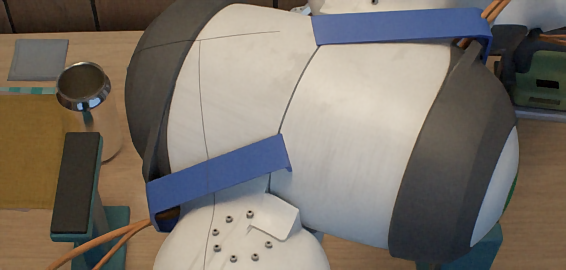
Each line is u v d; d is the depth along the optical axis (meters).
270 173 0.417
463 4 0.468
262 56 0.417
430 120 0.389
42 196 0.971
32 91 1.073
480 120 0.391
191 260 0.405
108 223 0.939
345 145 0.396
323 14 0.455
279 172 0.412
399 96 0.398
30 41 1.118
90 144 0.835
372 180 0.395
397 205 0.392
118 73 1.096
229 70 0.419
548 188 0.986
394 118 0.393
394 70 0.407
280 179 0.414
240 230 0.413
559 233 0.946
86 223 0.778
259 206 0.419
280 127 0.408
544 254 0.929
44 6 1.132
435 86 0.403
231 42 0.427
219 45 0.428
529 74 1.039
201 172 0.424
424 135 0.387
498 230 0.766
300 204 0.418
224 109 0.418
